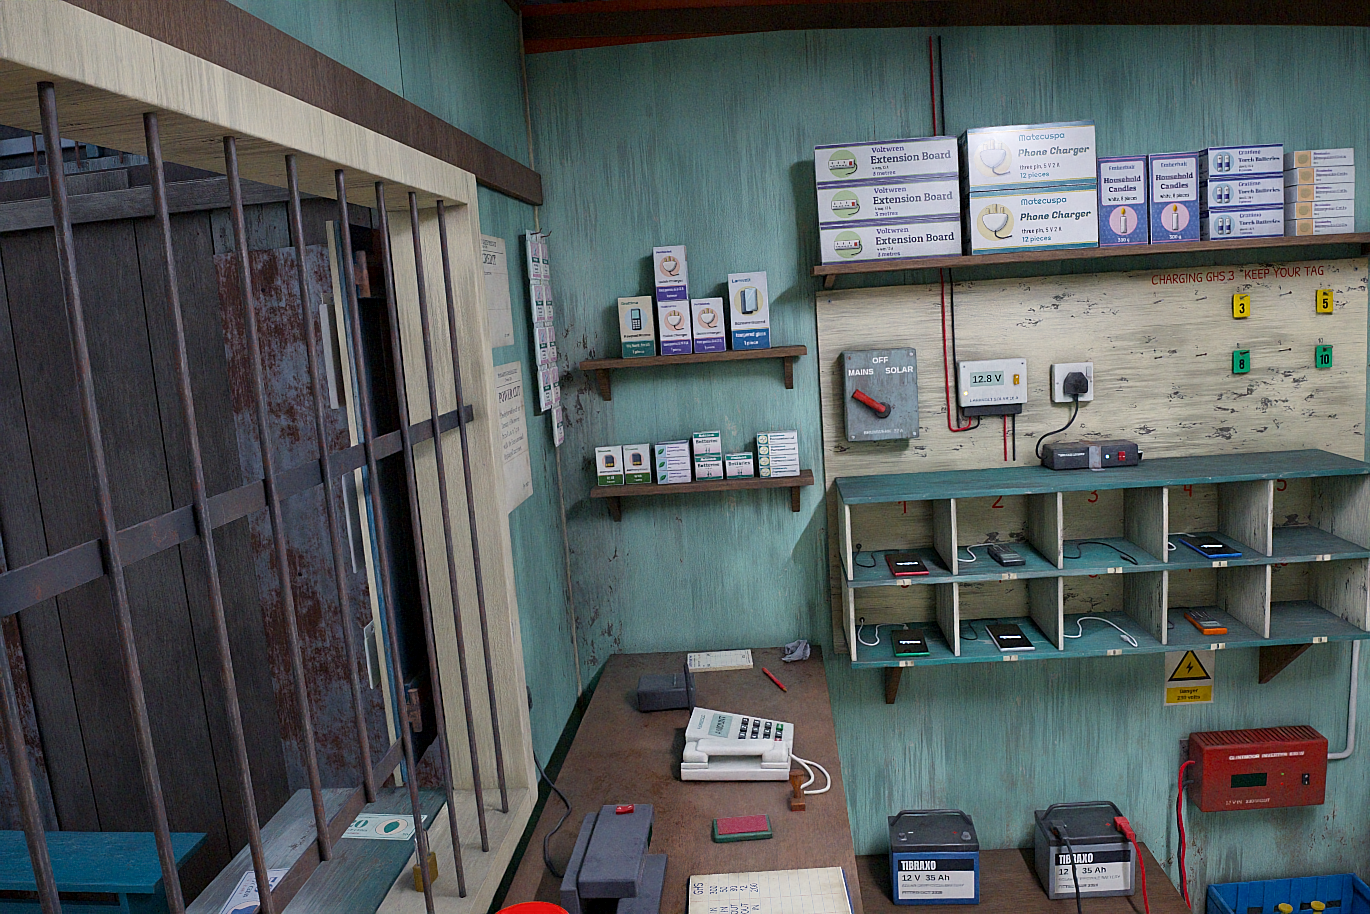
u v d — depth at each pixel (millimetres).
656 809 1624
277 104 869
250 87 821
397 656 1118
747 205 2208
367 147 1073
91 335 2498
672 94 2182
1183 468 2076
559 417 2237
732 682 2155
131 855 2471
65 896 2755
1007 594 2287
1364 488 1988
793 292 2230
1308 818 2334
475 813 1509
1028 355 2201
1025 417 2223
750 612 2351
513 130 2085
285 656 2578
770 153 2187
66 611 2625
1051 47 2110
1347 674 2274
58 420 2542
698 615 2361
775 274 2227
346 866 1411
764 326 2175
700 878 1395
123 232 2451
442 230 1376
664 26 2159
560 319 2276
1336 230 1966
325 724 2601
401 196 1298
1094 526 2249
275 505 863
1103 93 2117
